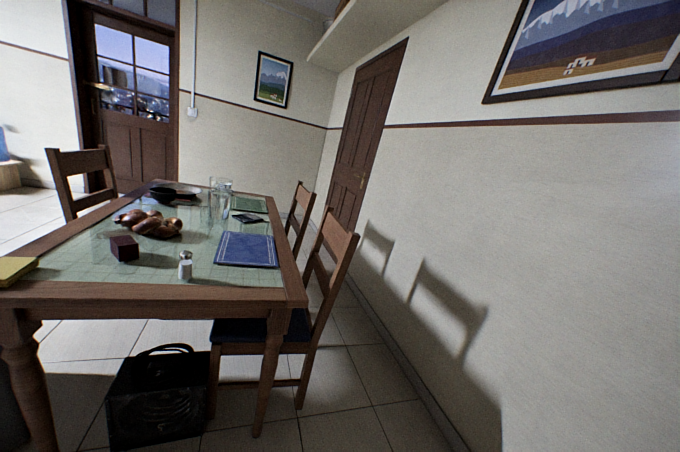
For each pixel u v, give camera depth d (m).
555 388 0.819
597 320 0.742
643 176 0.685
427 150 1.522
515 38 1.059
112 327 1.356
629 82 0.715
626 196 0.711
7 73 2.498
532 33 0.994
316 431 1.088
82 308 0.621
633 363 0.668
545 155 0.915
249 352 0.957
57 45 2.515
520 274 0.955
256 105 3.206
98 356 1.188
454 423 1.158
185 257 0.670
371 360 1.545
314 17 3.004
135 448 0.900
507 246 1.012
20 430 0.816
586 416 0.743
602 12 0.796
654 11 0.690
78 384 1.055
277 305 0.711
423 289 1.435
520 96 1.004
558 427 0.802
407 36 1.855
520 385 0.917
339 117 3.114
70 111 2.740
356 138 2.549
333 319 1.839
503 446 0.950
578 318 0.783
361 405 1.250
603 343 0.725
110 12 2.593
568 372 0.792
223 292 0.683
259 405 0.937
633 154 0.707
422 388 1.350
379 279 1.881
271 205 1.660
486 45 1.201
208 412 1.018
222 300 0.655
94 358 1.175
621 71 0.741
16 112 2.627
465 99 1.288
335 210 2.921
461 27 1.363
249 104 3.180
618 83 0.737
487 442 1.008
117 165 3.212
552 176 0.888
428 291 1.396
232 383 1.015
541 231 0.903
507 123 1.064
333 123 3.317
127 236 0.755
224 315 0.743
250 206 1.511
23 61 2.495
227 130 3.229
